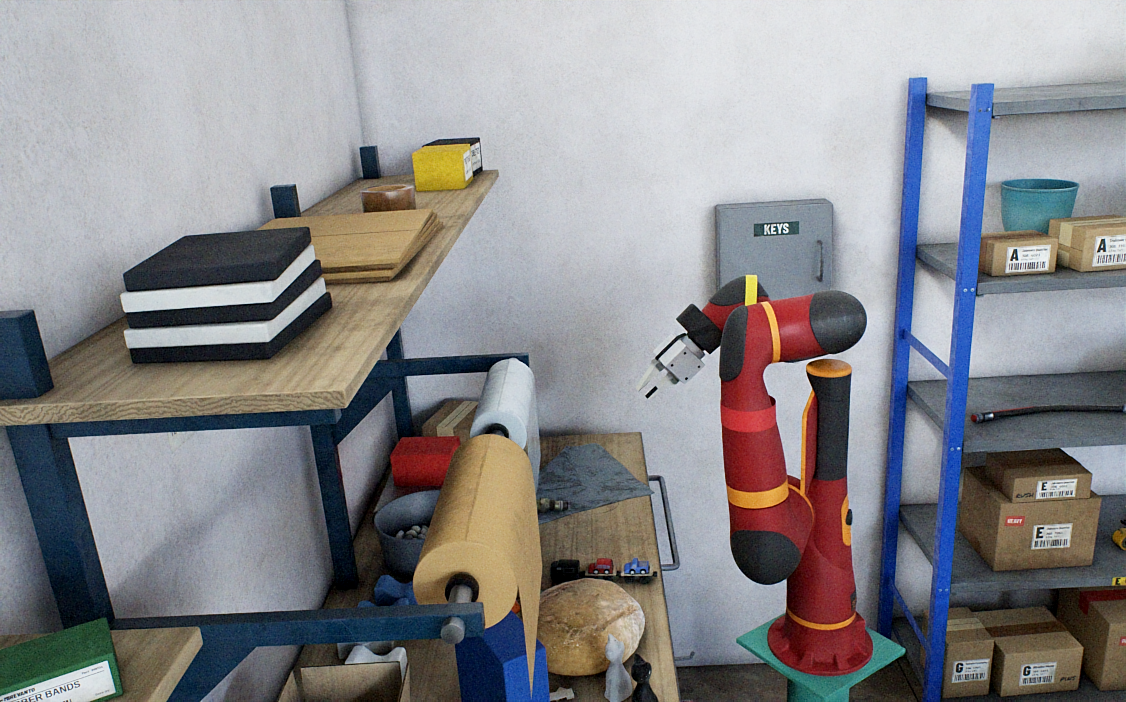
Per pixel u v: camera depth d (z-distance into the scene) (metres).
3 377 0.866
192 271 0.916
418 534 2.067
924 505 2.753
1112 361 2.620
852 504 2.777
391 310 1.098
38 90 0.998
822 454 1.700
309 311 1.051
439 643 1.721
